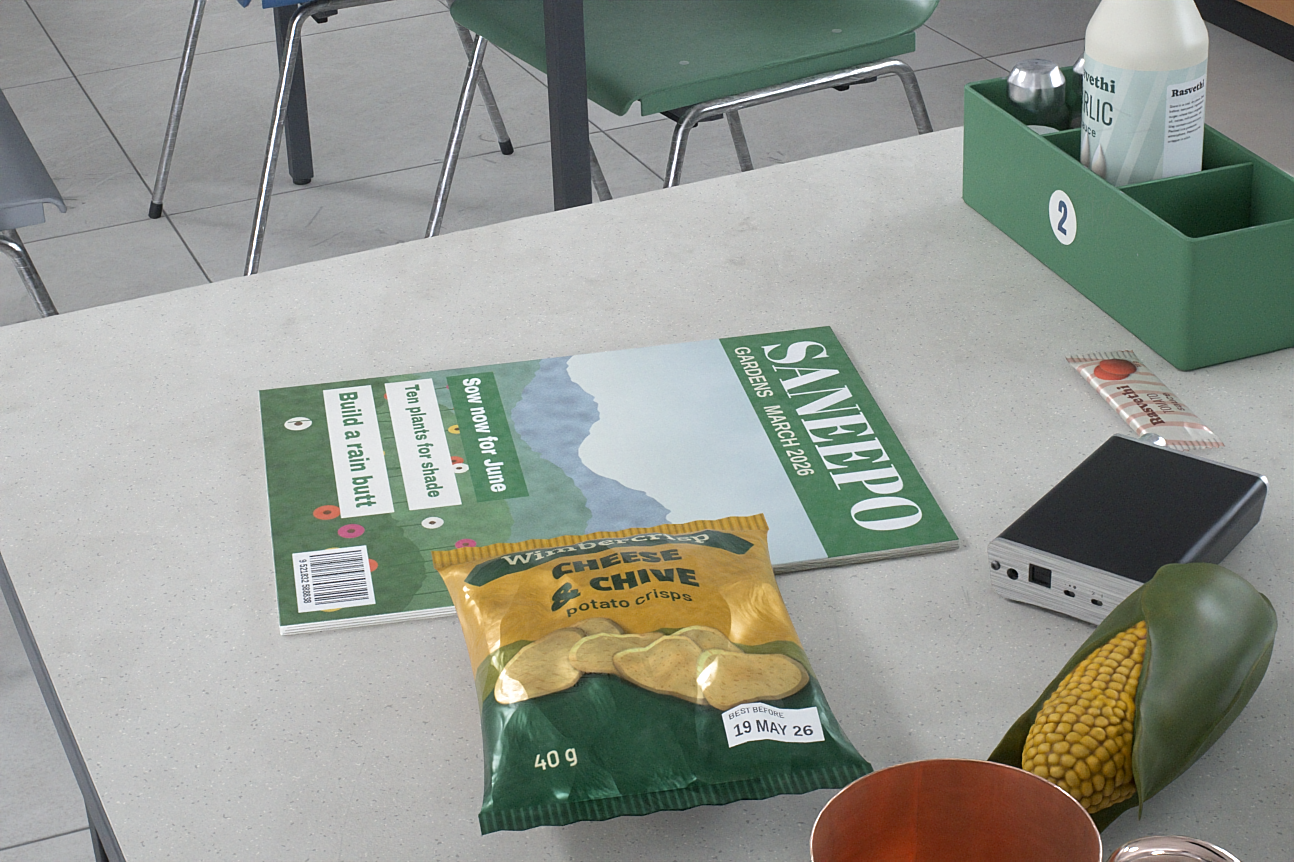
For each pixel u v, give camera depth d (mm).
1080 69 1246
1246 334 1098
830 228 1271
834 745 789
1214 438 1027
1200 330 1087
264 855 789
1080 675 781
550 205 3212
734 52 2428
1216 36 3755
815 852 670
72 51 3918
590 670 808
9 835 1955
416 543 972
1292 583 920
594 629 828
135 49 3912
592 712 794
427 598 932
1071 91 1296
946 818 701
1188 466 959
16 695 2155
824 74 2409
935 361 1119
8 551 985
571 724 790
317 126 3533
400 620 924
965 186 1288
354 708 871
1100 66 1150
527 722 793
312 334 1174
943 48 3747
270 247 3116
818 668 884
